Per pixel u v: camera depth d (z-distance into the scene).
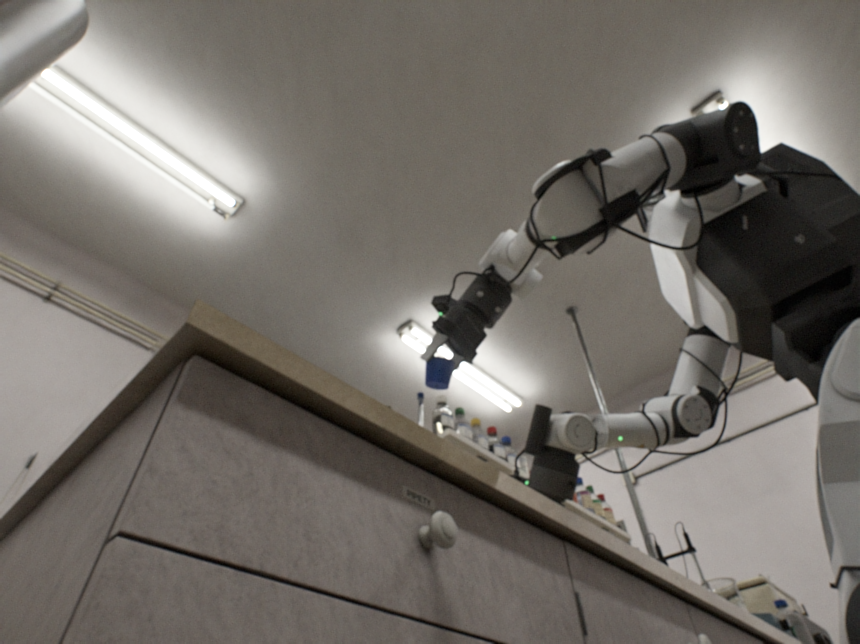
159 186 2.630
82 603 0.287
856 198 0.788
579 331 3.163
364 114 2.401
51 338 2.587
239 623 0.333
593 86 2.340
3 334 2.435
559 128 2.473
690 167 0.806
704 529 3.104
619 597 0.728
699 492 3.235
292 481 0.421
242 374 0.447
